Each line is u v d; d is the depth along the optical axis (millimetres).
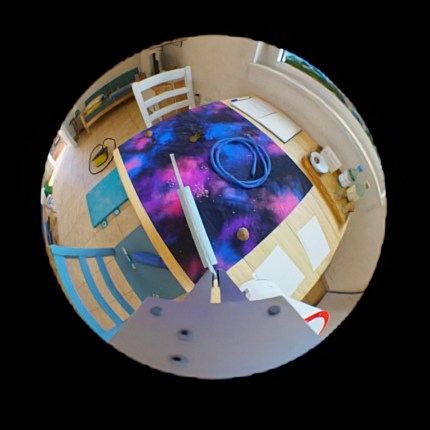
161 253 300
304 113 434
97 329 107
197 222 279
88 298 704
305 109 411
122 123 1430
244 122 453
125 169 362
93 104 1011
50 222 705
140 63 1025
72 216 975
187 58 600
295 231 338
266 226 336
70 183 1096
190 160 380
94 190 1057
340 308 443
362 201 359
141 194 340
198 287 104
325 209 368
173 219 326
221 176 370
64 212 966
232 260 306
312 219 352
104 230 990
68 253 235
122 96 1291
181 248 307
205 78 740
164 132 413
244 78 528
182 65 727
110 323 656
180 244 309
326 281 890
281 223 342
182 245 309
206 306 53
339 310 431
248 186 357
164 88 795
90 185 1111
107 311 249
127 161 370
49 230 626
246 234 312
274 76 381
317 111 360
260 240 324
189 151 390
